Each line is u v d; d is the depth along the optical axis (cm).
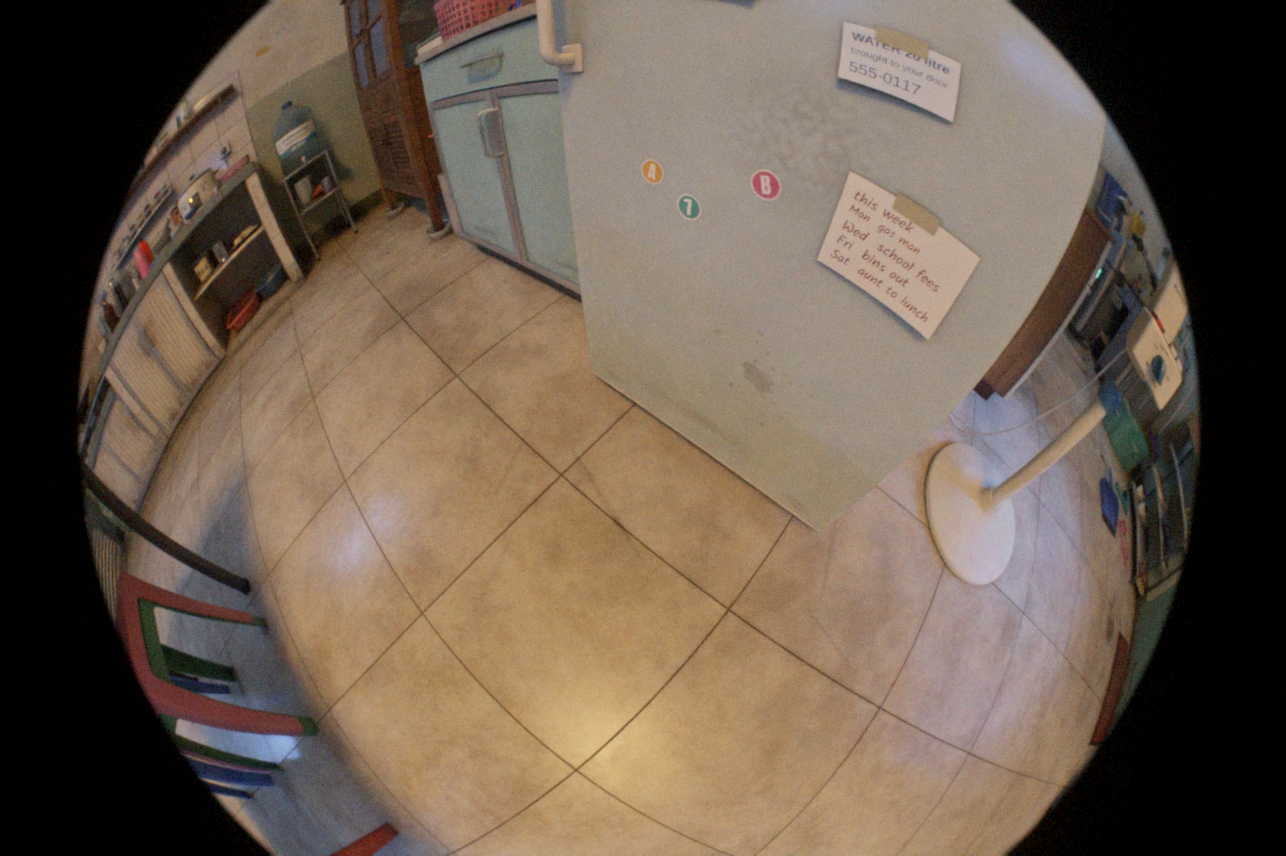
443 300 103.5
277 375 90.8
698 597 59.9
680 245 39.5
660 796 39.3
